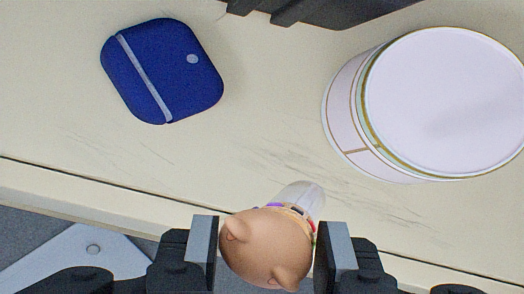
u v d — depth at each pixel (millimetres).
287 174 533
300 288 1441
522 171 574
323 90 546
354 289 203
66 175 514
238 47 535
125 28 518
